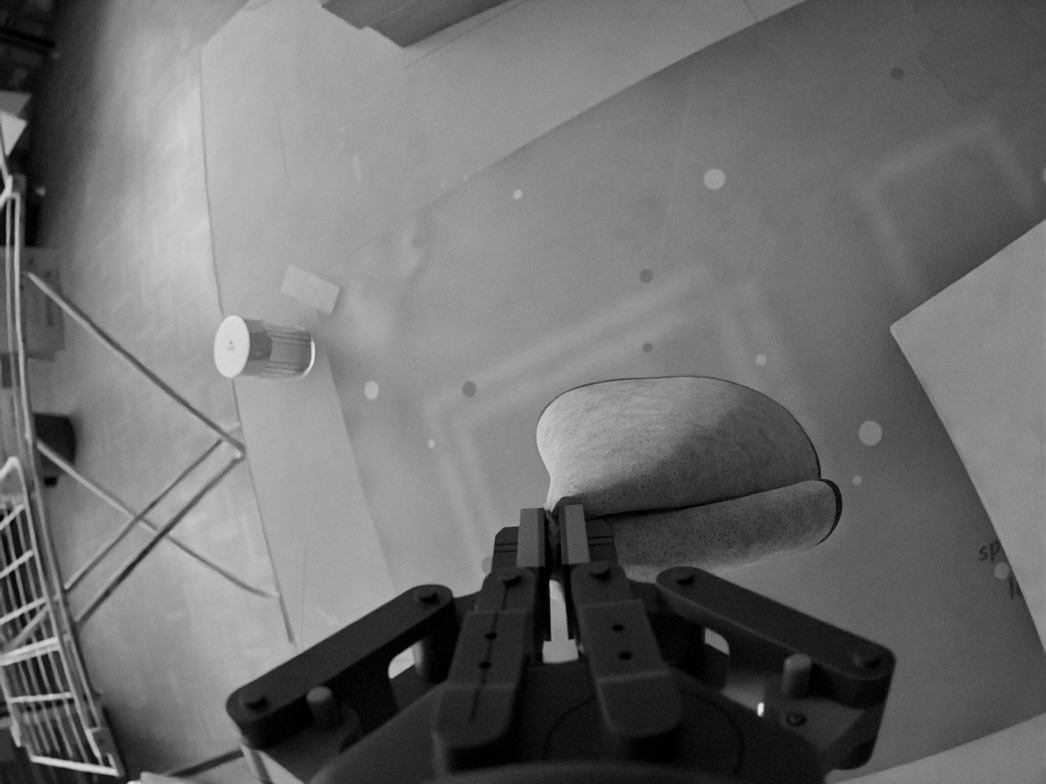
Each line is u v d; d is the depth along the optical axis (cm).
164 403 190.0
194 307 184.1
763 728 10.2
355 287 53.4
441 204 49.8
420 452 49.9
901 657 34.4
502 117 47.8
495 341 47.3
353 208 54.0
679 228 41.6
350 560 52.9
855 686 10.9
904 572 34.7
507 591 15.2
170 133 199.1
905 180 35.2
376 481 51.7
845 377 36.8
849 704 11.0
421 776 9.8
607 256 43.8
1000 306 30.8
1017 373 30.3
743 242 39.8
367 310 52.7
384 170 52.7
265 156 59.9
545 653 44.8
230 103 63.6
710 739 10.2
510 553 18.0
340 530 53.4
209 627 178.4
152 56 213.4
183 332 186.3
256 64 62.1
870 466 36.0
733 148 40.1
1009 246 30.5
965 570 33.0
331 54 56.7
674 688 10.4
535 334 45.9
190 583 182.6
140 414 197.1
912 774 33.3
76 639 77.3
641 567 21.5
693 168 41.2
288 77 59.4
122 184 213.3
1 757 164.4
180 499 185.0
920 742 33.3
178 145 195.7
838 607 36.4
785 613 13.2
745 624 13.0
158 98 206.4
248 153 61.2
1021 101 31.4
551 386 45.3
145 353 196.7
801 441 31.5
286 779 10.8
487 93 48.5
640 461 22.6
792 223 38.4
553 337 45.3
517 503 46.1
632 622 12.8
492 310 47.5
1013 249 30.4
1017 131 31.7
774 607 13.5
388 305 51.7
